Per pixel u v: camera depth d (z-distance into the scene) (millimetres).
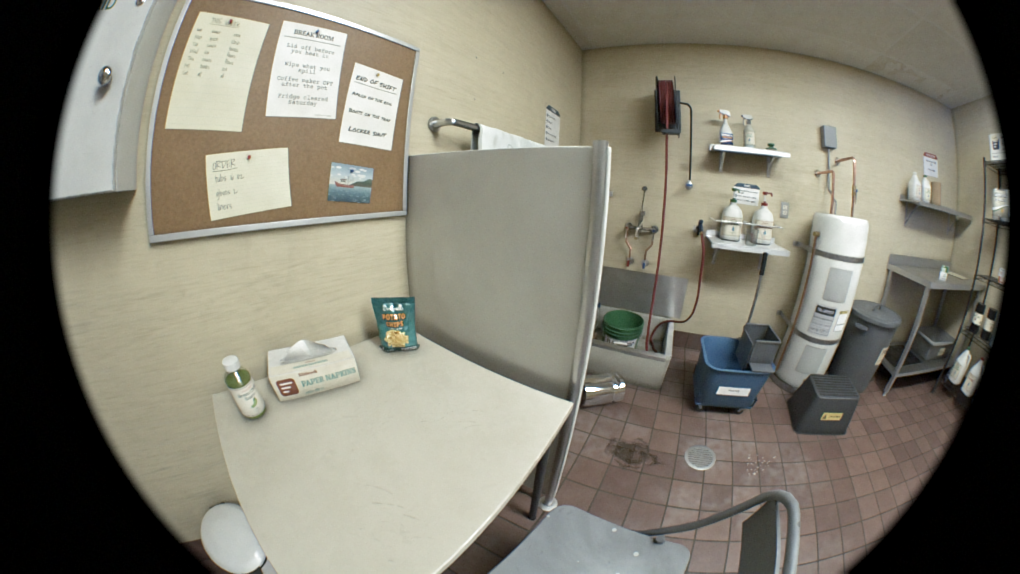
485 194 626
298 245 504
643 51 1750
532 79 1368
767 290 1435
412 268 806
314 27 413
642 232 1922
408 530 171
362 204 651
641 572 170
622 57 1843
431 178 720
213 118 265
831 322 846
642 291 1945
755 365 928
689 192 1719
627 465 820
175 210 212
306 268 524
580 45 1921
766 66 1269
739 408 966
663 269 1856
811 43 898
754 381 896
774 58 1216
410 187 775
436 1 730
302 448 245
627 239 1985
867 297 898
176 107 175
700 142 1639
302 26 385
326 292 575
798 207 1284
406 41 681
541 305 575
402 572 96
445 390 520
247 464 141
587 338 525
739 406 937
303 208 501
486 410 472
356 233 654
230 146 317
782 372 1087
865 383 569
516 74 1232
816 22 693
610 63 1900
